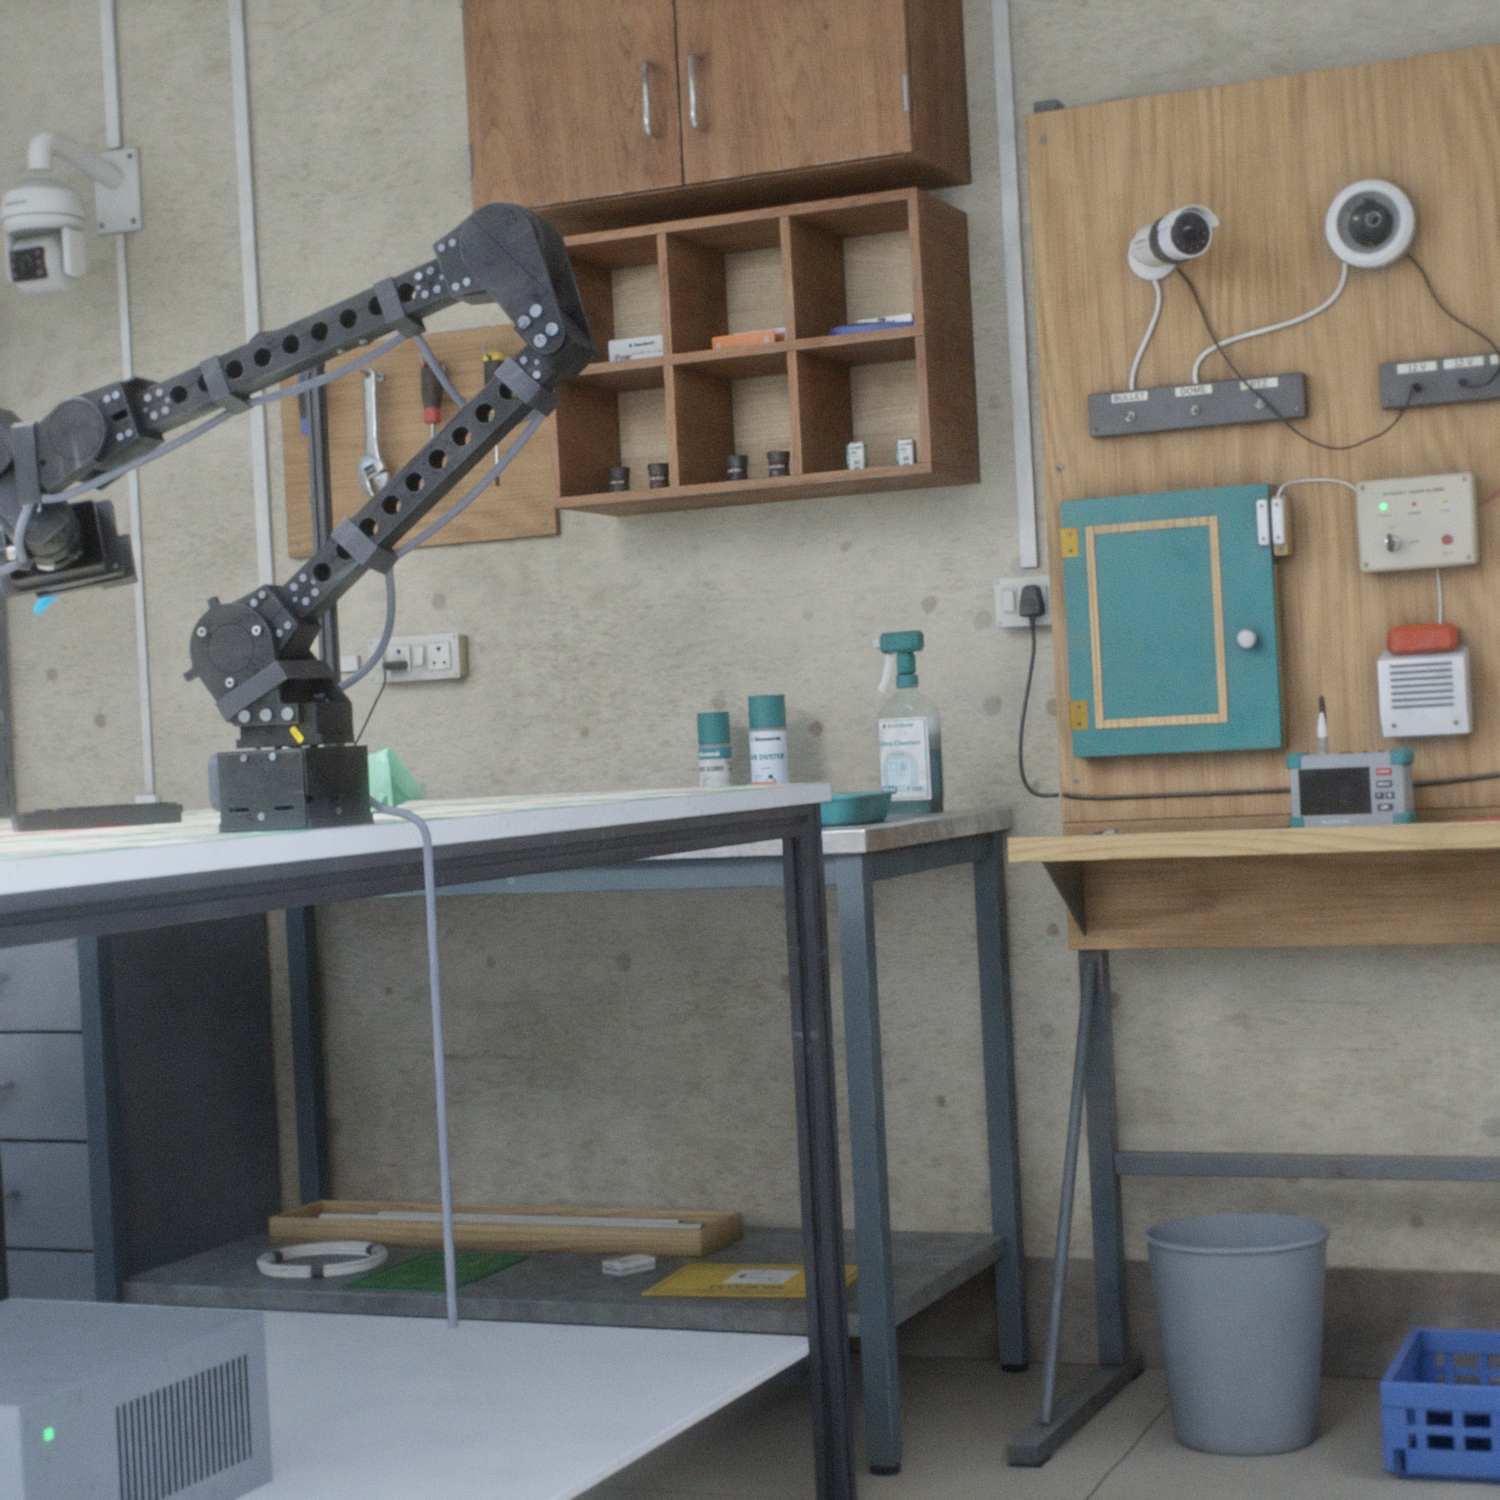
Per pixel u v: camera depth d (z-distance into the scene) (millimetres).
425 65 4226
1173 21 3736
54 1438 2299
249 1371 2568
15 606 4580
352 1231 4001
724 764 3946
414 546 2160
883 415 3918
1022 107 3828
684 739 4069
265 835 2025
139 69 4449
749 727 3901
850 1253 3741
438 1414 2825
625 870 3450
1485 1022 3594
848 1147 3975
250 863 2002
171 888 1927
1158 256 3462
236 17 4353
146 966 4068
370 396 4215
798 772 3994
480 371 4178
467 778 4225
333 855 2109
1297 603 3554
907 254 3897
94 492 4507
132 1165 4013
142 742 4478
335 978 4334
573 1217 3980
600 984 4137
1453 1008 3610
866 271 3924
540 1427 2748
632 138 3795
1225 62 3707
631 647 4102
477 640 4212
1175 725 3577
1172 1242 3492
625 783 4112
